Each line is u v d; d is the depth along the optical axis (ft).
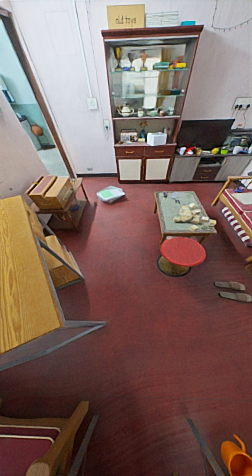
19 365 3.572
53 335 3.975
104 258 5.639
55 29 5.140
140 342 3.818
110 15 4.483
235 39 5.261
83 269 5.336
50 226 6.499
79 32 5.168
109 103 6.861
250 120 7.346
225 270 5.155
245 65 5.786
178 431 2.845
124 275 5.129
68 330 4.045
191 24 4.634
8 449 2.080
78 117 7.352
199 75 6.040
